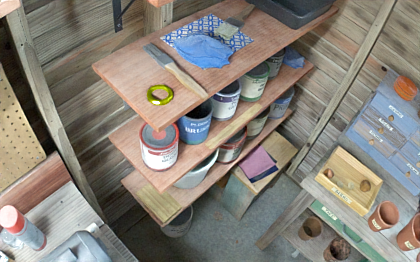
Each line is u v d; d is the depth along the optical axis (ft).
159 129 2.160
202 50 2.472
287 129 6.422
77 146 3.487
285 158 5.341
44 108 2.327
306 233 5.347
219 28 2.816
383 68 4.046
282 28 3.041
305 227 5.417
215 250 5.710
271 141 5.524
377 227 3.109
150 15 2.820
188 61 2.533
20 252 2.536
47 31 2.204
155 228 5.840
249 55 2.703
